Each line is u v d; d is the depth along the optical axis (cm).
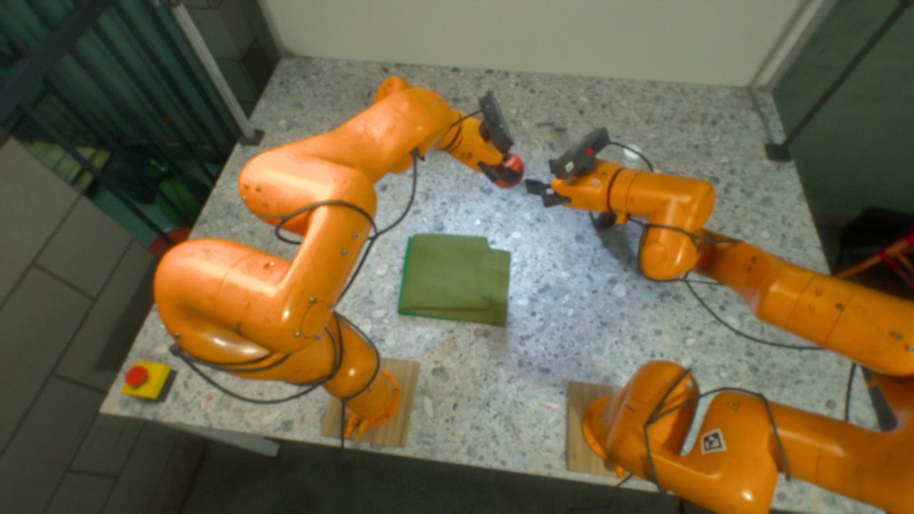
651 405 63.1
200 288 41.3
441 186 124.9
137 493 141.6
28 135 247.3
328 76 149.5
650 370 67.0
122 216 231.9
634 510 161.2
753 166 126.5
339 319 72.5
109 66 200.5
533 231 116.8
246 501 164.9
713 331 102.1
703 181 62.4
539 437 91.4
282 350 41.1
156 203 215.7
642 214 67.8
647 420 61.4
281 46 150.4
